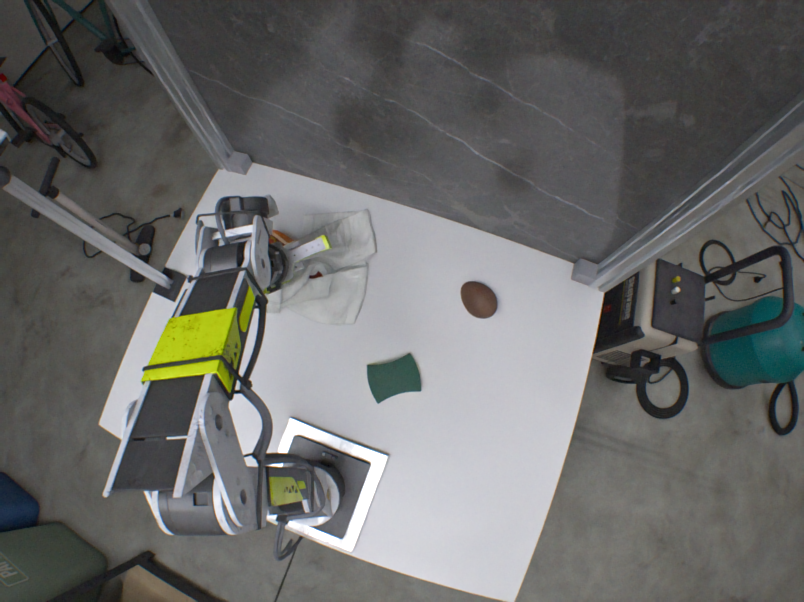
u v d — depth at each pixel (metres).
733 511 1.216
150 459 0.201
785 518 1.186
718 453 1.293
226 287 0.345
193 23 0.440
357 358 0.689
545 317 0.712
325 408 0.664
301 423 0.640
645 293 0.996
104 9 1.351
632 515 1.238
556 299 0.722
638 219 0.536
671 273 0.978
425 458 0.640
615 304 1.152
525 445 0.645
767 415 1.330
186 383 0.252
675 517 1.226
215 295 0.336
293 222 0.767
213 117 0.670
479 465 0.636
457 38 0.370
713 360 1.309
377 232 0.760
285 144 0.698
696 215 0.418
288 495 0.351
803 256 1.567
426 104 0.487
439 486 0.626
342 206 0.777
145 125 1.763
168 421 0.226
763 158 0.294
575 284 0.731
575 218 0.604
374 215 0.771
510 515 0.609
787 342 0.989
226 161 0.770
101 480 1.255
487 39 0.358
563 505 1.260
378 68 0.450
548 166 0.515
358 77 0.476
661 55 0.290
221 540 1.213
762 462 1.270
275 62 0.488
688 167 0.399
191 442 0.210
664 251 0.518
